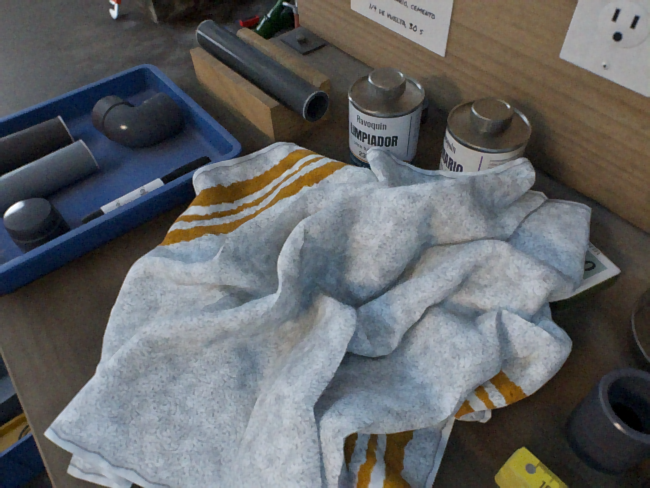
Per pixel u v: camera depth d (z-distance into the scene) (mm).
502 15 432
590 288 377
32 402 355
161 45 2405
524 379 320
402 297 351
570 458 317
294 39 673
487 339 314
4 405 1170
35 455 1081
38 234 420
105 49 2400
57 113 550
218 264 368
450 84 522
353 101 446
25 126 537
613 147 412
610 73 336
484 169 414
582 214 406
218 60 559
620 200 431
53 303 410
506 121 400
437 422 297
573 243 377
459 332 325
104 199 483
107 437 308
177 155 522
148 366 328
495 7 434
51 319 400
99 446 305
